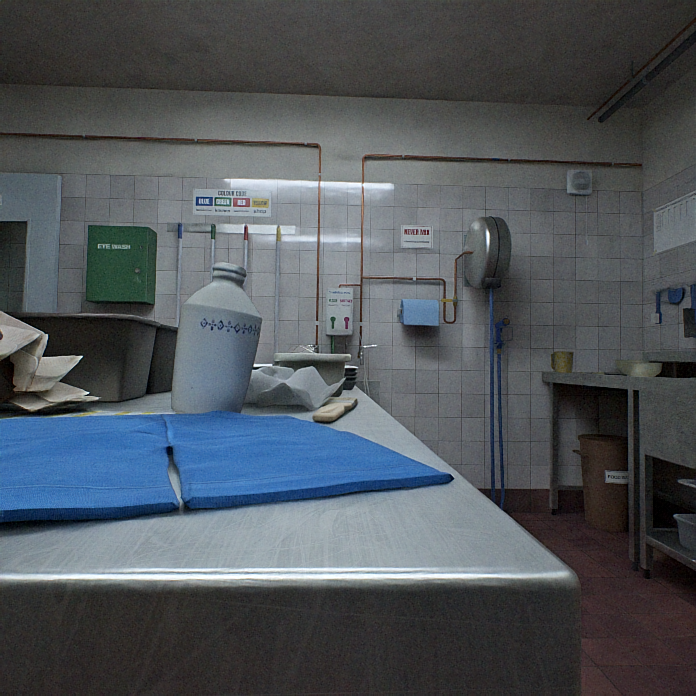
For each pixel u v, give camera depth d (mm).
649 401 2078
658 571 2172
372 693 127
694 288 2647
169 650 125
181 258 2979
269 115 3036
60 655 124
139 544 147
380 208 3045
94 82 2945
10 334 437
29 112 2970
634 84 2877
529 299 3066
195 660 126
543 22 2367
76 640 124
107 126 2988
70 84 2969
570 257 3088
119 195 2976
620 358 3079
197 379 440
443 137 3080
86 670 124
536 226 3086
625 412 3067
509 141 3098
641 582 2060
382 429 406
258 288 2993
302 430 360
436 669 128
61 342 598
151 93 3008
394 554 142
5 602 124
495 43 2530
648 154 3077
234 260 2993
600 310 3084
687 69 2721
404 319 2852
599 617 1769
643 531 2103
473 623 129
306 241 3017
